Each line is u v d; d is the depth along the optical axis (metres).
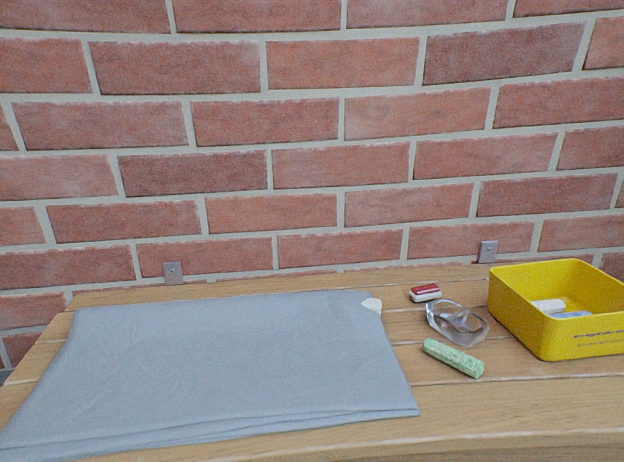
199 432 0.519
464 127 0.769
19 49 0.661
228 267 0.834
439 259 0.875
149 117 0.710
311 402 0.549
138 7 0.652
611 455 0.594
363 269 0.865
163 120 0.714
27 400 0.577
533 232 0.870
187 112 0.715
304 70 0.705
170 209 0.775
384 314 0.725
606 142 0.806
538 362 0.623
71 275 0.808
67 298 0.829
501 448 0.575
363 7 0.679
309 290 0.798
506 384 0.586
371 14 0.683
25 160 0.722
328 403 0.547
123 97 0.698
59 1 0.642
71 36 0.661
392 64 0.715
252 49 0.685
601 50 0.741
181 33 0.670
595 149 0.809
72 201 0.757
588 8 0.714
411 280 0.821
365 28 0.692
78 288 0.823
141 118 0.710
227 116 0.720
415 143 0.773
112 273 0.815
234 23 0.668
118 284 0.828
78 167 0.733
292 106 0.723
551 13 0.711
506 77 0.743
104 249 0.794
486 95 0.751
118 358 0.638
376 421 0.533
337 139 0.756
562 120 0.781
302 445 0.505
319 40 0.691
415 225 0.839
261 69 0.699
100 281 0.819
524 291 0.736
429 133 0.767
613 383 0.591
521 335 0.651
